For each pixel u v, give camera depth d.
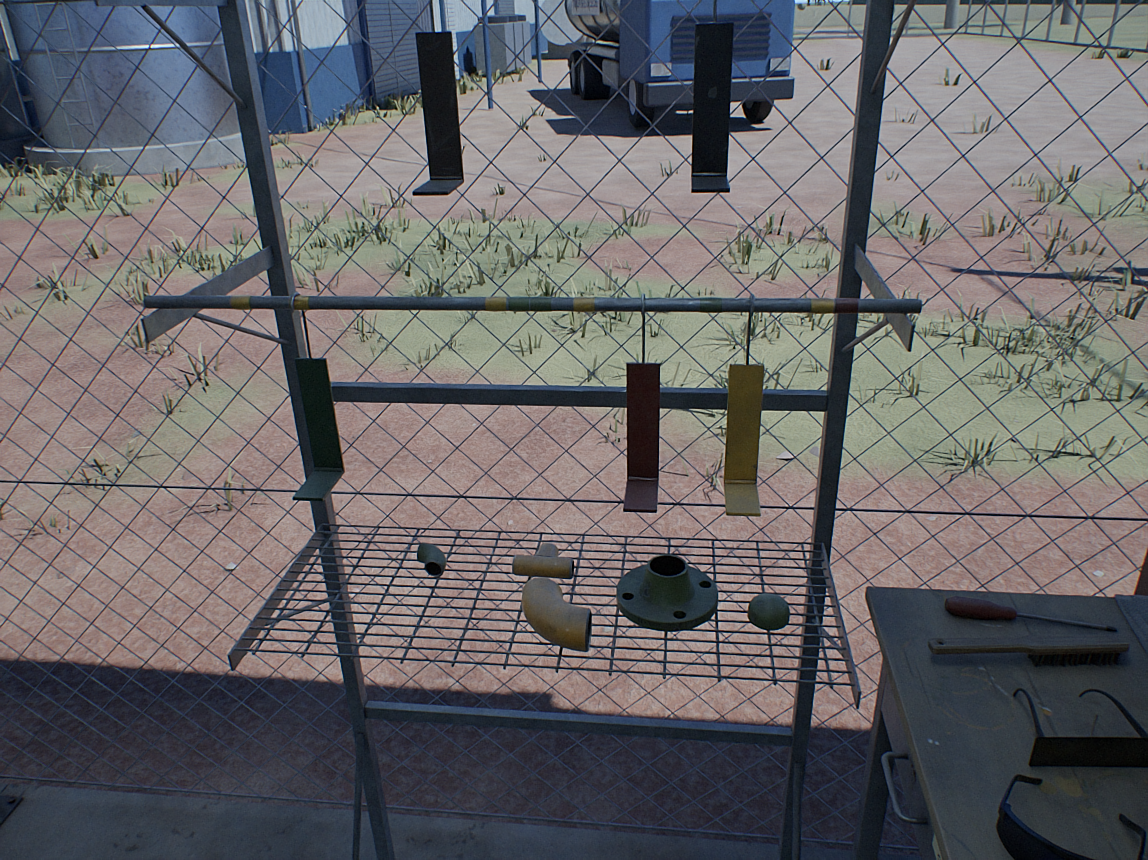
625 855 2.075
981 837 1.049
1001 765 1.146
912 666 1.321
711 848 2.084
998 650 1.300
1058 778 1.124
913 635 1.385
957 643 1.305
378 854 1.935
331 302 1.022
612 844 2.103
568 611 1.203
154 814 2.227
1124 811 1.076
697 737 1.680
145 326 1.029
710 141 0.956
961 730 1.203
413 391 1.427
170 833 2.174
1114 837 1.043
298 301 1.026
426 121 0.984
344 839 2.141
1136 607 1.417
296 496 1.083
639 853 2.078
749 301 0.964
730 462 1.068
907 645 1.364
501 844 2.113
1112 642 1.296
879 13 1.106
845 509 1.637
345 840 2.138
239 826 2.186
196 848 2.132
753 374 1.015
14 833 2.189
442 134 0.988
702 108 0.942
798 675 1.589
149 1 1.022
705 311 0.973
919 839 1.264
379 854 1.934
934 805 1.093
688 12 1.305
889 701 1.457
